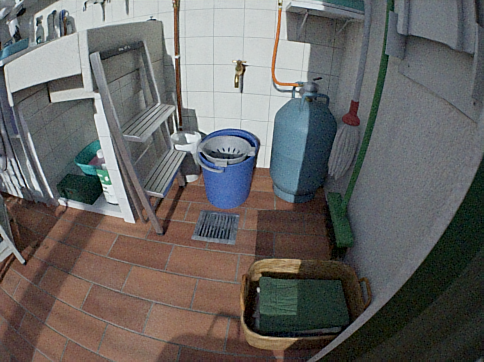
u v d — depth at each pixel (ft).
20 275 2.343
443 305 0.330
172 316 2.405
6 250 2.184
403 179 1.713
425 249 0.688
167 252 3.154
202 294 2.678
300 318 1.973
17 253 2.365
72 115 3.855
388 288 0.897
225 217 3.813
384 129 2.104
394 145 1.896
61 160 3.718
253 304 2.563
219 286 2.782
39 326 1.830
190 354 2.048
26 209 3.502
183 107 4.334
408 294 0.616
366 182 2.502
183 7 3.241
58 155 3.615
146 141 3.697
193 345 2.140
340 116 3.608
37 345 1.585
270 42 3.490
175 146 3.925
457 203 0.540
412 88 1.533
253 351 2.114
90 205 3.626
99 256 2.963
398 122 1.816
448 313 0.301
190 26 3.441
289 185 3.779
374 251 2.082
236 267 3.021
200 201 4.029
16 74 2.007
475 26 0.459
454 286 0.314
